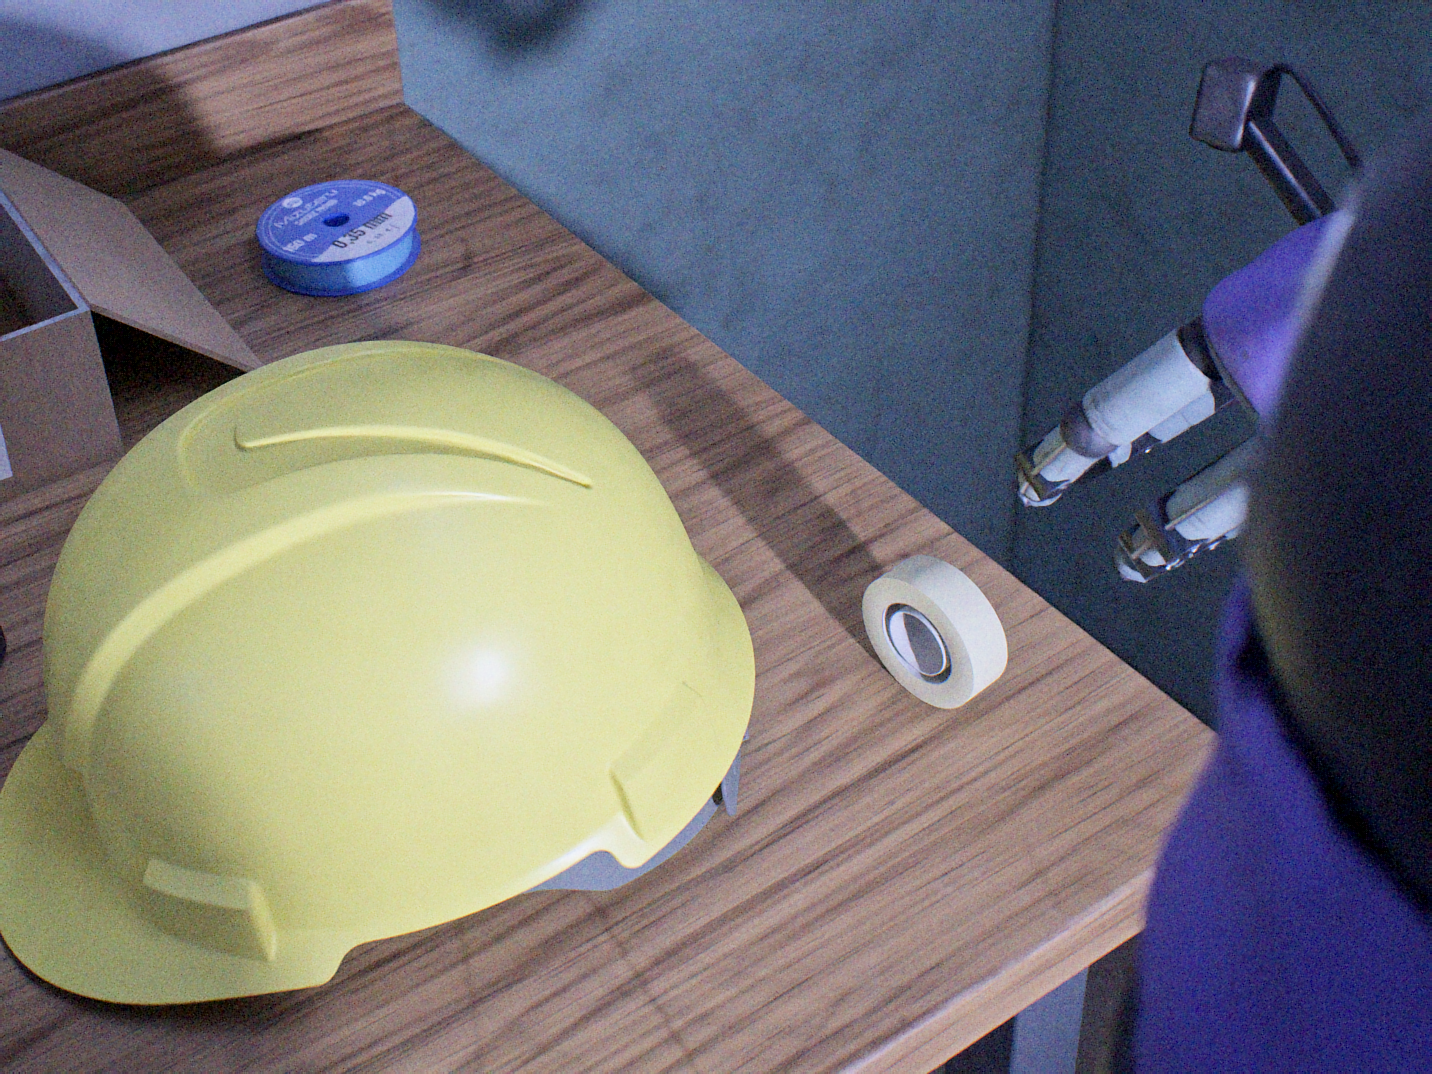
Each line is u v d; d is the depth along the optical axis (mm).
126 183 1087
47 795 676
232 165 1112
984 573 757
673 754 602
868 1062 574
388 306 965
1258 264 523
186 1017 606
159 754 578
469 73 1209
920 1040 586
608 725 589
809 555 774
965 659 667
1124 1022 213
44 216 927
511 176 1264
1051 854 635
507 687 567
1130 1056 209
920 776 668
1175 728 678
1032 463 590
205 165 1110
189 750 572
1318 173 1311
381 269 983
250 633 565
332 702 557
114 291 874
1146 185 1465
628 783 589
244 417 610
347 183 1037
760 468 826
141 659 581
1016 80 1500
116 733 590
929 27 1420
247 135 1116
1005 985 601
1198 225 1430
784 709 701
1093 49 1466
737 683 646
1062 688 699
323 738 559
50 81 1042
